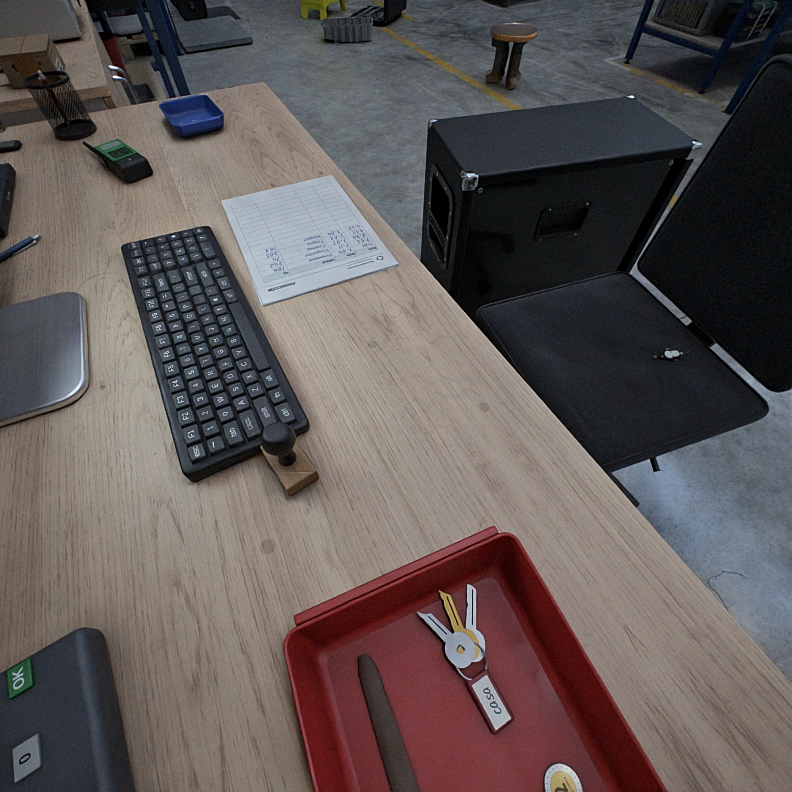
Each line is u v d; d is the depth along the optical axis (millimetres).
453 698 317
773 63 705
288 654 296
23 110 926
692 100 2773
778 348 778
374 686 320
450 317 563
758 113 728
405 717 311
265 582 370
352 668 329
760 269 773
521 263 1304
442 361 518
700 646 339
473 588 360
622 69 3120
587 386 827
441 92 2912
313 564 378
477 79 3045
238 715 316
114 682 329
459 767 294
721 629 346
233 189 764
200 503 413
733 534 1115
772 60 704
